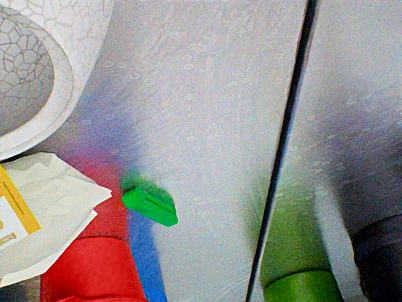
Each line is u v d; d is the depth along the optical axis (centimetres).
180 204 53.3
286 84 42.2
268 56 39.4
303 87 42.8
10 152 26.5
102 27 24.6
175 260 62.8
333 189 56.6
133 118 42.0
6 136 26.1
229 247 62.8
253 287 74.1
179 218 55.4
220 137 46.0
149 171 47.9
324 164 52.4
